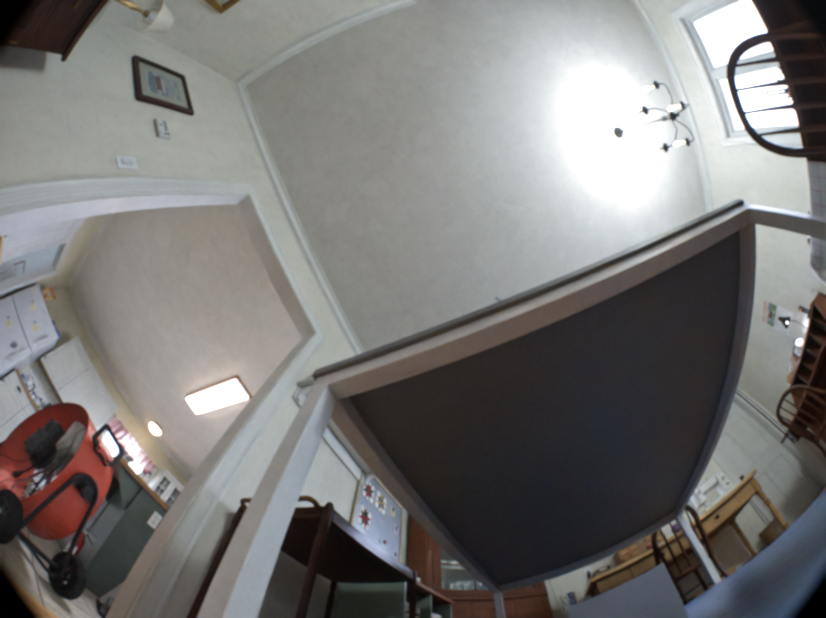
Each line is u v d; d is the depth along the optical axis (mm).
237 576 166
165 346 2622
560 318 483
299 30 1435
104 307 2479
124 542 653
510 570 1005
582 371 574
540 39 1569
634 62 1521
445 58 1694
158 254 2241
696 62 1105
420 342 548
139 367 2776
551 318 484
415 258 2254
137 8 361
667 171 1876
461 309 2391
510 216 2122
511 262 2247
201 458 3324
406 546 1744
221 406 2781
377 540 1441
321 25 1484
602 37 1473
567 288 489
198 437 3138
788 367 1087
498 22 1538
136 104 690
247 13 995
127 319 2523
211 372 2704
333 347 2132
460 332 517
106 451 617
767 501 567
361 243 2219
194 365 2687
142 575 283
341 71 1735
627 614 311
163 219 2118
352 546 704
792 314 1049
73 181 417
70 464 361
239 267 2292
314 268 2230
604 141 1854
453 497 729
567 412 614
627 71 1574
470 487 711
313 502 667
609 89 1673
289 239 2031
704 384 603
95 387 2327
